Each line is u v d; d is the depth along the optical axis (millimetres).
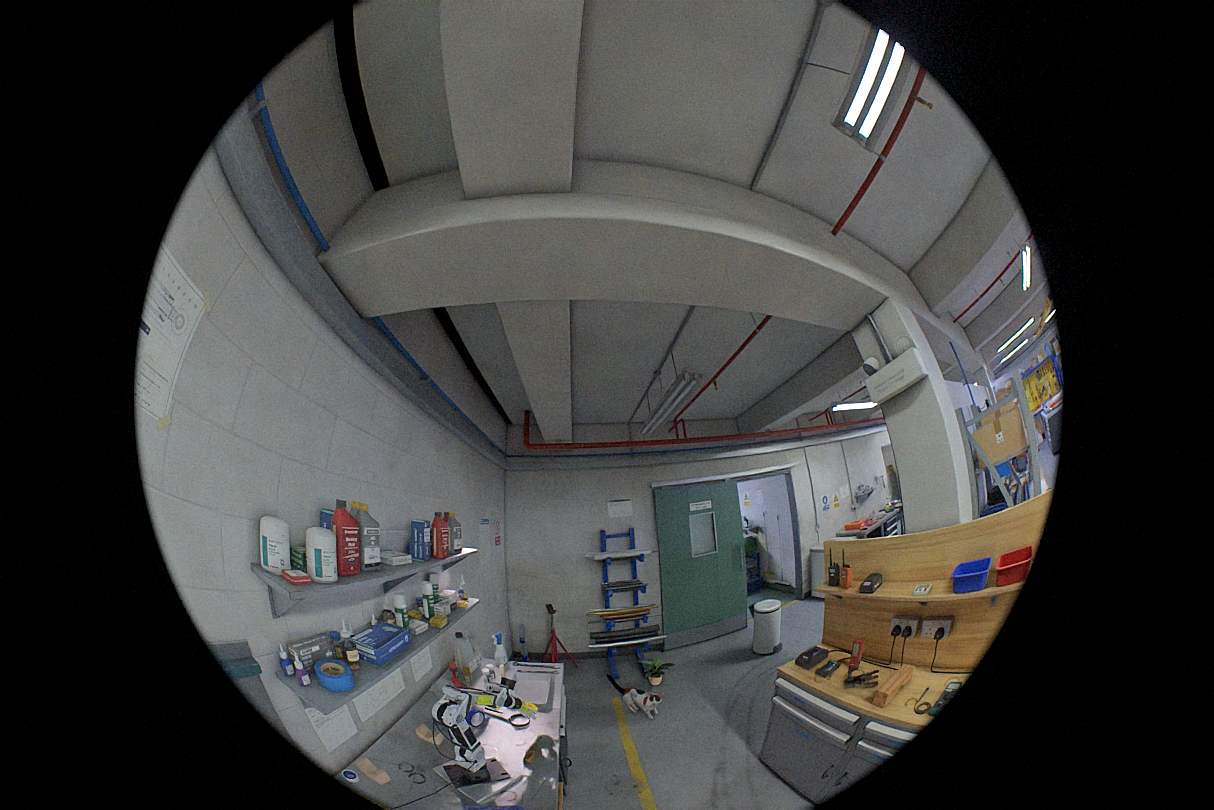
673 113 567
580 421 3416
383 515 872
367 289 623
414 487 1172
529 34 185
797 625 1961
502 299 781
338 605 448
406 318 1127
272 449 366
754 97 438
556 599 2573
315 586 295
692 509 3054
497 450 2894
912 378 569
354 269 539
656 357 2102
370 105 315
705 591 2623
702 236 597
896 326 666
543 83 313
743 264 675
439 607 952
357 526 558
